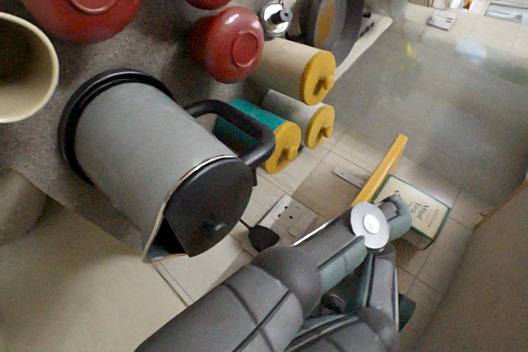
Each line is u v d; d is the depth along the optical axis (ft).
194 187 0.730
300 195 1.919
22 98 0.631
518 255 0.793
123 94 0.962
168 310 1.653
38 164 0.991
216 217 0.859
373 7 2.243
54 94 0.924
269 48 1.538
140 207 0.762
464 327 0.861
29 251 2.156
